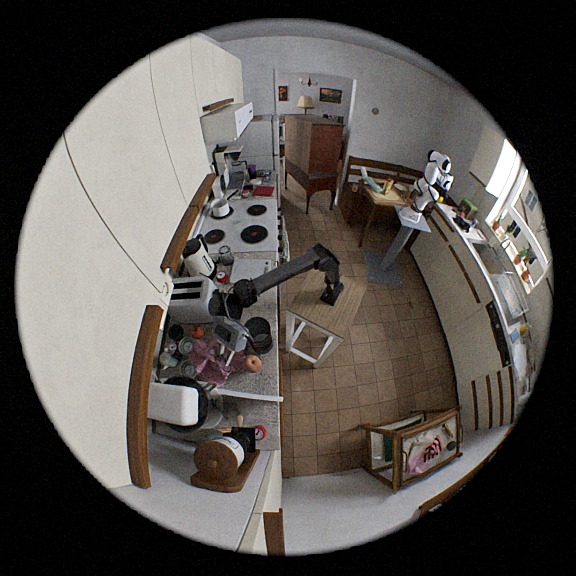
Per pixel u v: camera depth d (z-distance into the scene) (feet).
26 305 0.234
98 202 0.652
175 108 1.119
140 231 1.079
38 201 0.237
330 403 4.810
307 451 4.057
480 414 2.833
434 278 6.091
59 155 0.260
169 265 1.353
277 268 2.006
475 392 3.366
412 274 7.260
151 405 1.417
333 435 4.287
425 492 1.337
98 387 0.601
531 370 1.734
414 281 7.063
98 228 0.689
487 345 3.356
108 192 0.712
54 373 0.335
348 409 4.682
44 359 0.295
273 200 4.871
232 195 4.518
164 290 1.549
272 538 0.423
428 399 4.544
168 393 1.506
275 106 5.443
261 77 4.324
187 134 1.495
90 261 0.654
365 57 3.124
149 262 1.209
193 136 1.638
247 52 3.237
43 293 0.346
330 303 3.195
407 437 2.482
